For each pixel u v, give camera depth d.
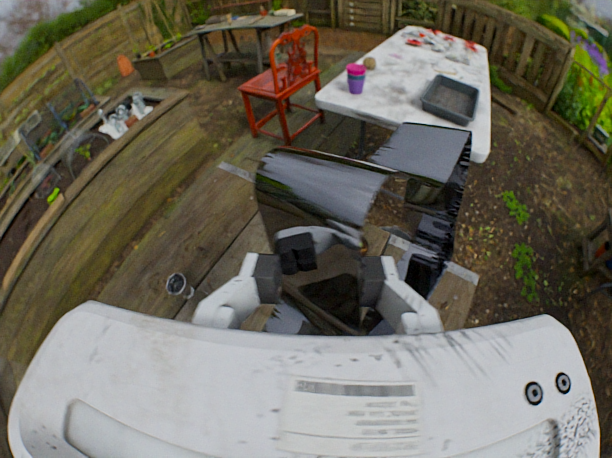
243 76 2.908
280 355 0.062
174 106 1.494
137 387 0.050
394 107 0.913
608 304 0.845
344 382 0.055
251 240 0.569
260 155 1.933
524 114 2.076
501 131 1.898
